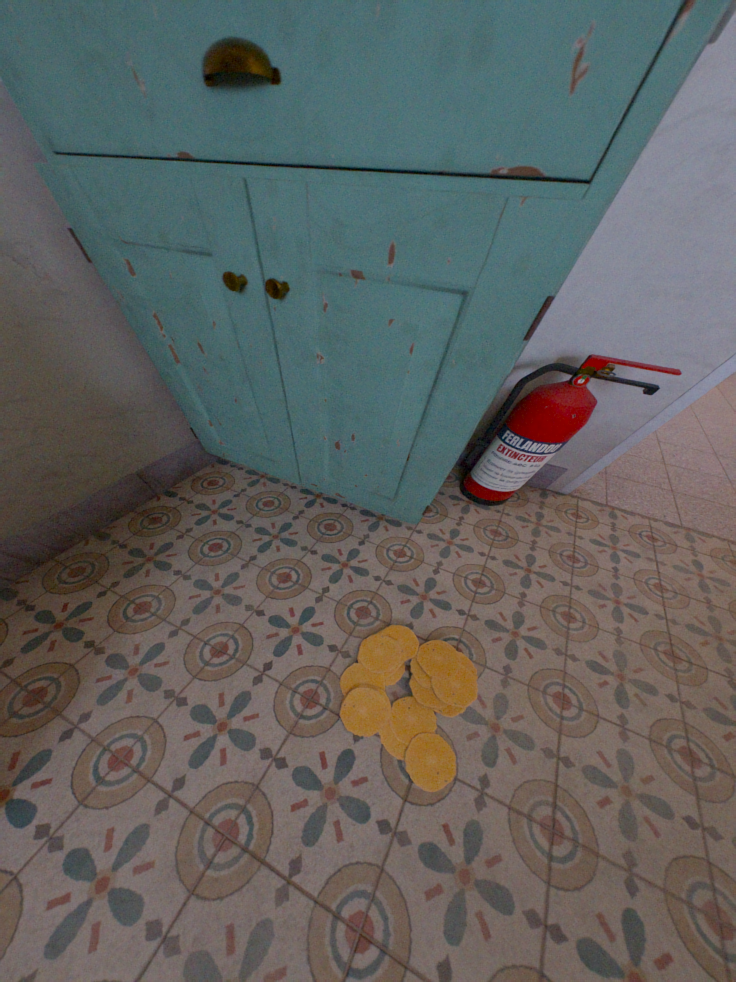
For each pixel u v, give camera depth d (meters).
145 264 0.416
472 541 0.772
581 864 0.392
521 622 0.624
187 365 0.565
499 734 0.485
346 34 0.208
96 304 0.508
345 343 0.387
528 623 0.623
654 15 0.164
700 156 0.386
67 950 0.324
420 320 0.327
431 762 0.452
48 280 0.446
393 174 0.255
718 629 0.641
